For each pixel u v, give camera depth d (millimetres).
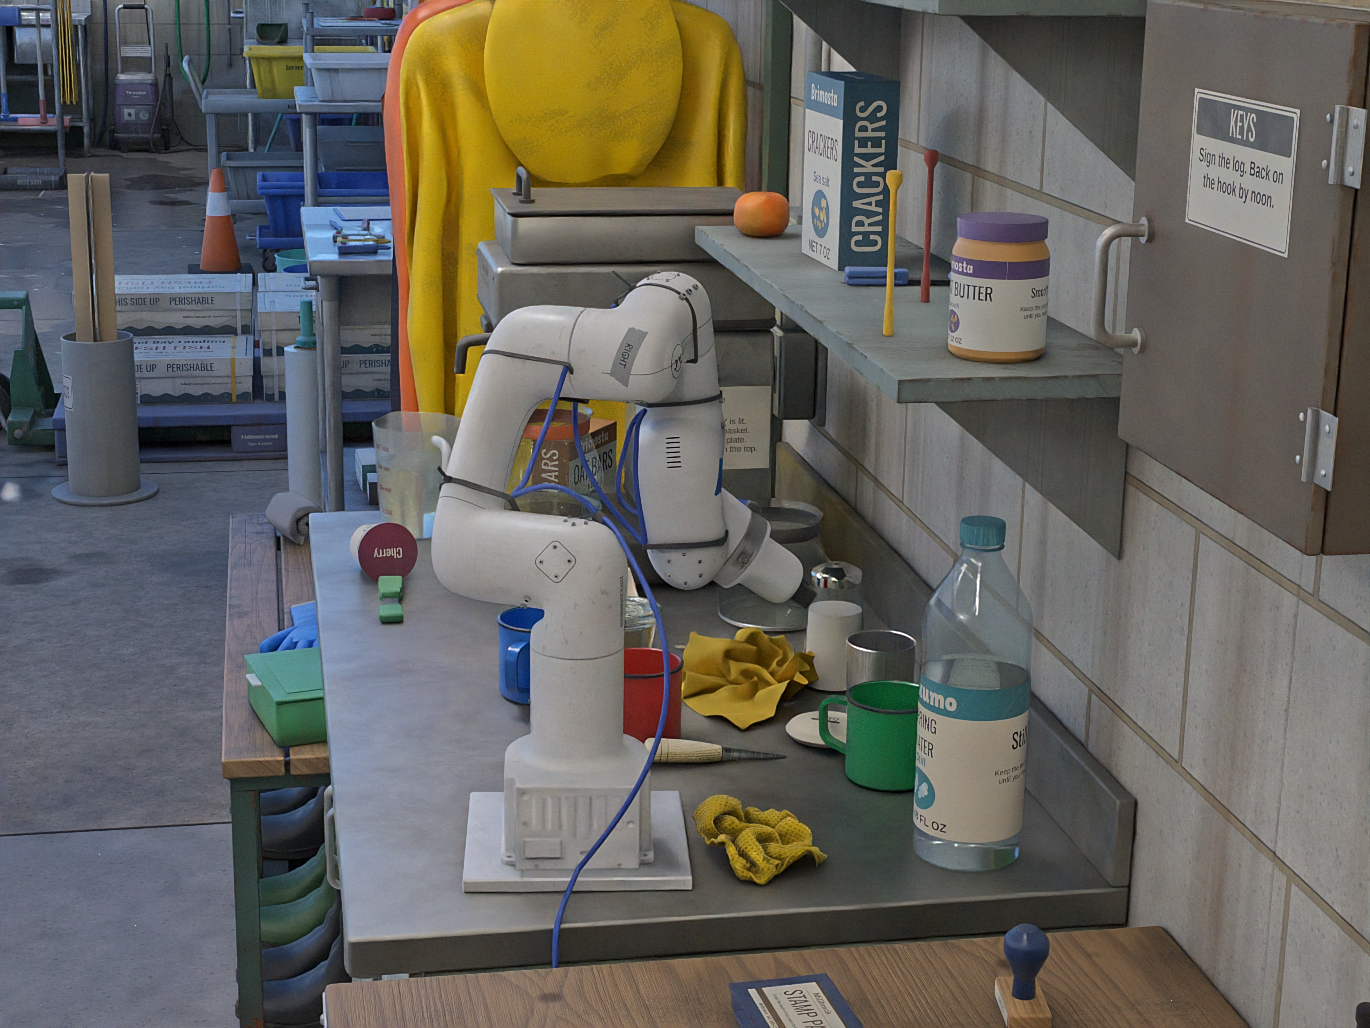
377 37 12090
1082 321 1988
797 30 3001
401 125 3096
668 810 2025
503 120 3053
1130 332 1647
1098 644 1976
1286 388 1398
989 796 1913
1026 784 2118
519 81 3036
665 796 2056
